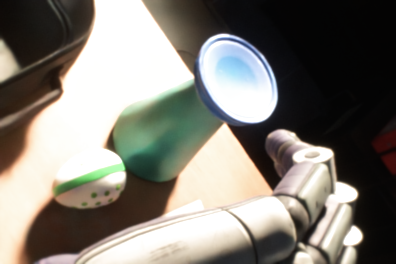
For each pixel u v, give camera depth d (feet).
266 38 7.032
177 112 1.338
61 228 1.361
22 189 1.342
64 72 1.491
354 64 6.615
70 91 1.519
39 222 1.334
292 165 0.632
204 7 3.196
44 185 1.377
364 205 3.852
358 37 6.416
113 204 1.466
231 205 0.508
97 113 1.542
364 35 6.357
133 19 1.746
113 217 1.452
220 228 0.478
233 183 1.730
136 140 1.447
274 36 7.140
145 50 1.727
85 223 1.401
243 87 1.284
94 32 1.640
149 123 1.408
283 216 0.498
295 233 0.510
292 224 0.501
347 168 3.676
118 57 1.656
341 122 4.212
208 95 1.186
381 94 4.228
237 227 0.482
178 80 1.759
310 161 0.598
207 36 3.120
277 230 0.491
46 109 1.457
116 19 1.707
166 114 1.364
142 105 1.462
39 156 1.398
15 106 1.411
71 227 1.376
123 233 0.472
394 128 3.560
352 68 6.657
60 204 1.382
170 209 1.561
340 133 3.848
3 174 1.329
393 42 6.202
